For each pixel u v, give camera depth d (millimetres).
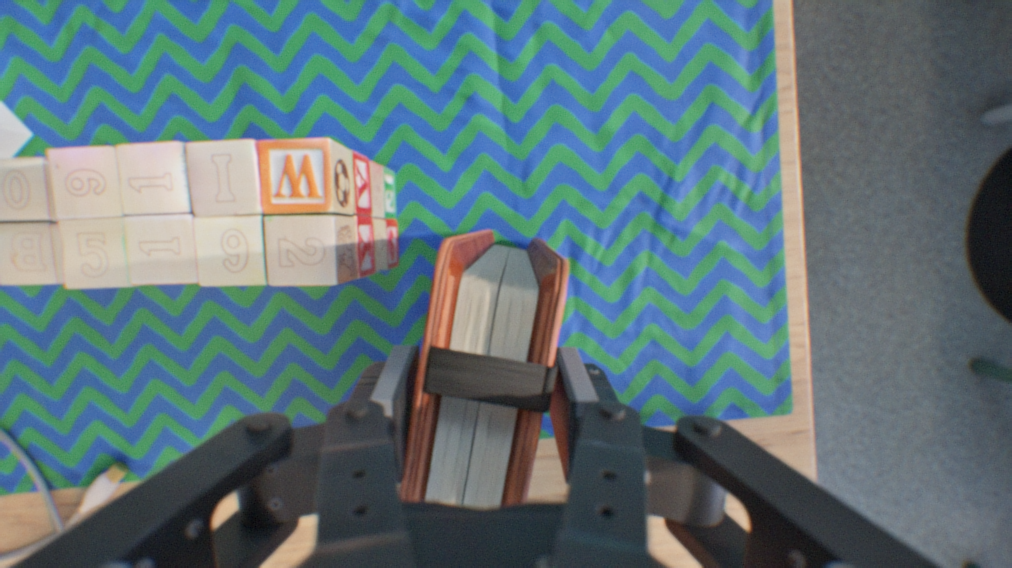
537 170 340
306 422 366
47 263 264
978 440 1097
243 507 107
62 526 374
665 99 332
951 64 1013
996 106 1019
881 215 1051
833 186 1047
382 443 93
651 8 326
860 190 1046
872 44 1014
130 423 371
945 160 1034
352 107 339
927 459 1106
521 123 337
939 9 1002
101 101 345
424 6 330
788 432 355
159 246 230
